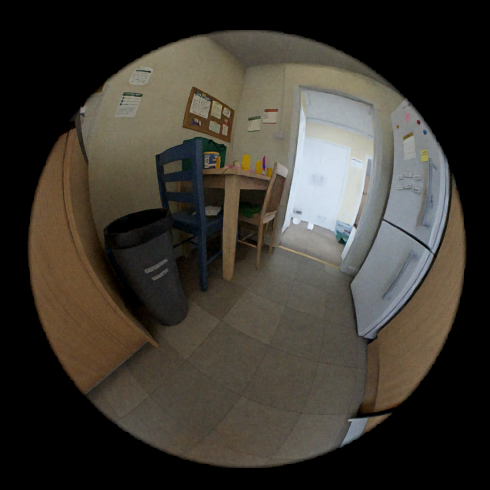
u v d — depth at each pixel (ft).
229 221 2.229
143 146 1.402
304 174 7.602
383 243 1.716
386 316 1.087
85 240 0.467
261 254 4.198
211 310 2.205
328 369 1.157
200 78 0.989
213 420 0.480
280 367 1.337
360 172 5.314
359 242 3.049
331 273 3.595
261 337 1.826
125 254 0.859
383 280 1.444
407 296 0.757
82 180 0.386
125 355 0.829
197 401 0.719
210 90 1.549
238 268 3.439
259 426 0.433
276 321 2.129
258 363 1.406
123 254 0.851
